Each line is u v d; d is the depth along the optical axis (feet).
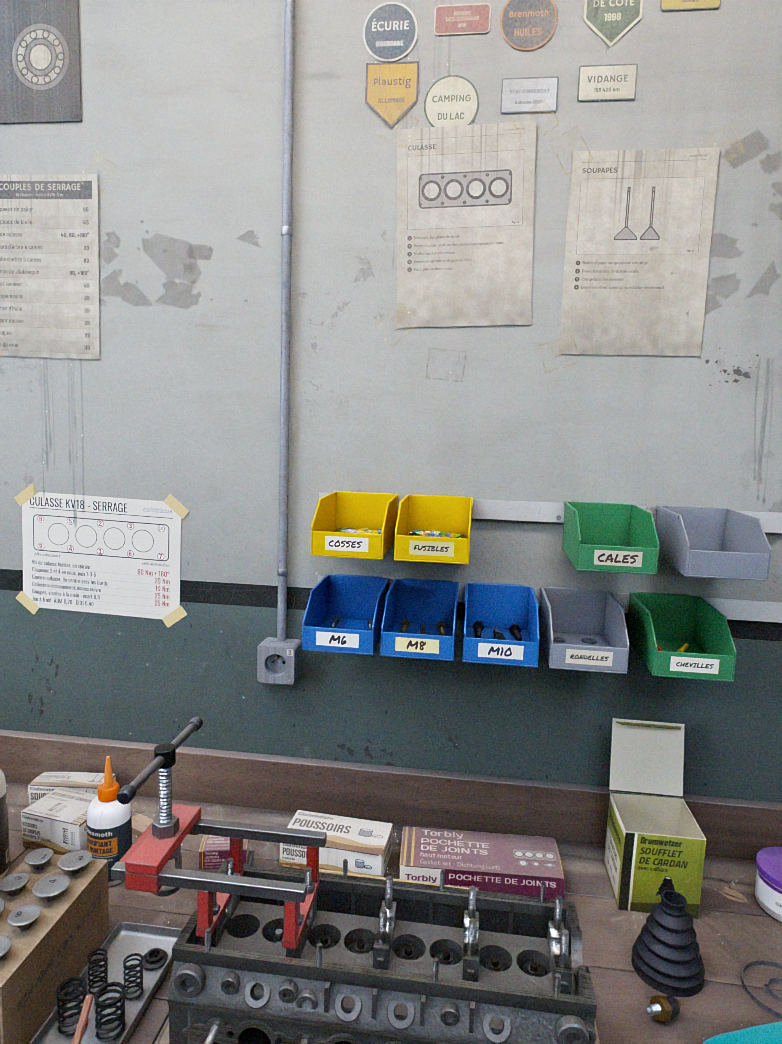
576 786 3.644
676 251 3.287
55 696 4.041
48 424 3.833
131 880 2.171
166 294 3.644
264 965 2.094
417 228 3.432
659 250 3.296
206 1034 2.114
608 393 3.416
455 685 3.708
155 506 3.805
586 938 2.933
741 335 3.302
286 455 3.619
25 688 4.061
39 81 3.588
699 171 3.226
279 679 3.683
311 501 3.688
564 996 1.993
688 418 3.381
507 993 1.998
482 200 3.374
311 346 3.583
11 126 3.648
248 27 3.425
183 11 3.457
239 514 3.751
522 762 3.713
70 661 3.999
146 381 3.726
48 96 3.592
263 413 3.662
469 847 3.371
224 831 2.443
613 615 3.305
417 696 3.745
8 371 3.825
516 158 3.326
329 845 3.294
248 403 3.666
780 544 3.398
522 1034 1.993
